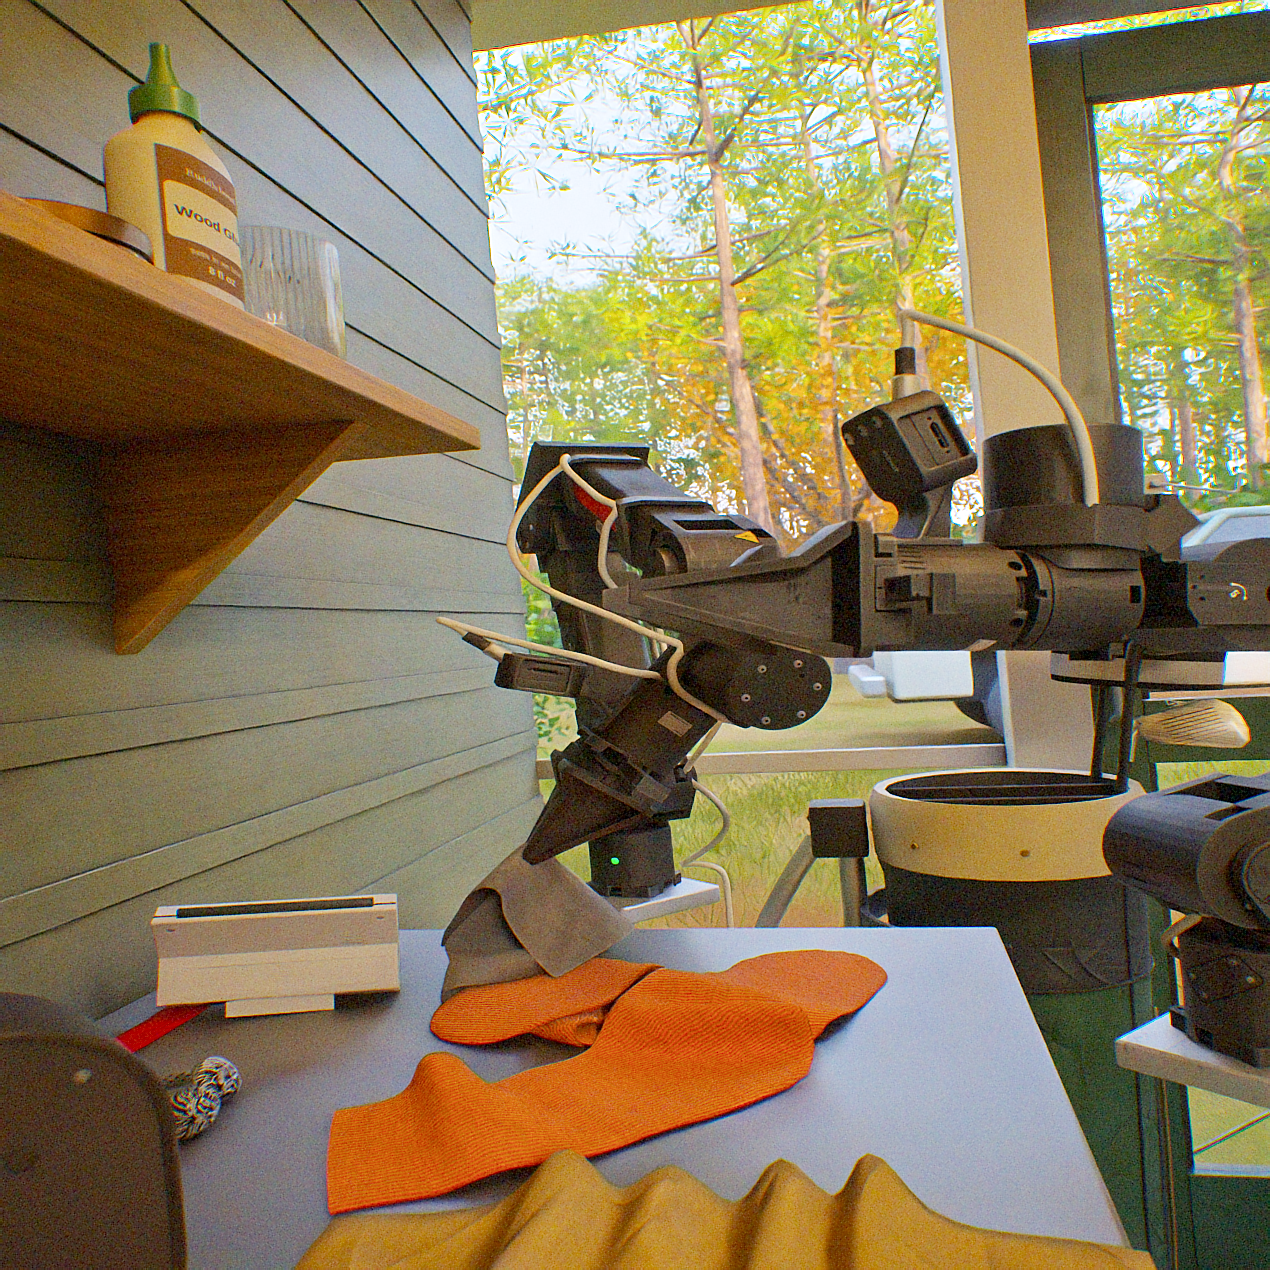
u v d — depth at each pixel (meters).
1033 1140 0.418
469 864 1.211
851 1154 0.415
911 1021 0.549
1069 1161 0.401
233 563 0.810
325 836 0.906
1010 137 1.288
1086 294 1.362
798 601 0.396
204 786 0.751
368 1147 0.437
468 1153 0.414
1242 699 1.335
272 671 0.849
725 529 0.669
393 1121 0.457
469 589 1.291
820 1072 0.493
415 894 1.067
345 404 0.604
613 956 0.688
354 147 1.079
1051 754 1.286
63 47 0.679
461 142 1.412
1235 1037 0.454
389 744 1.041
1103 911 0.932
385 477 1.088
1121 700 1.321
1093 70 1.358
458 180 1.376
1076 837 0.917
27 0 0.652
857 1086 0.476
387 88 1.186
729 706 0.576
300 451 0.653
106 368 0.503
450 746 1.189
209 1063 0.495
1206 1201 1.347
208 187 0.505
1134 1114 0.943
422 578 1.156
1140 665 1.030
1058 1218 0.364
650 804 0.619
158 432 0.651
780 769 1.420
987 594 0.421
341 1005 0.621
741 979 0.612
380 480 1.076
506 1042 0.550
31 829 0.595
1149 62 1.347
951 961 0.641
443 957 0.706
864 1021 0.553
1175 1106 1.353
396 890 1.019
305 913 0.604
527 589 1.484
